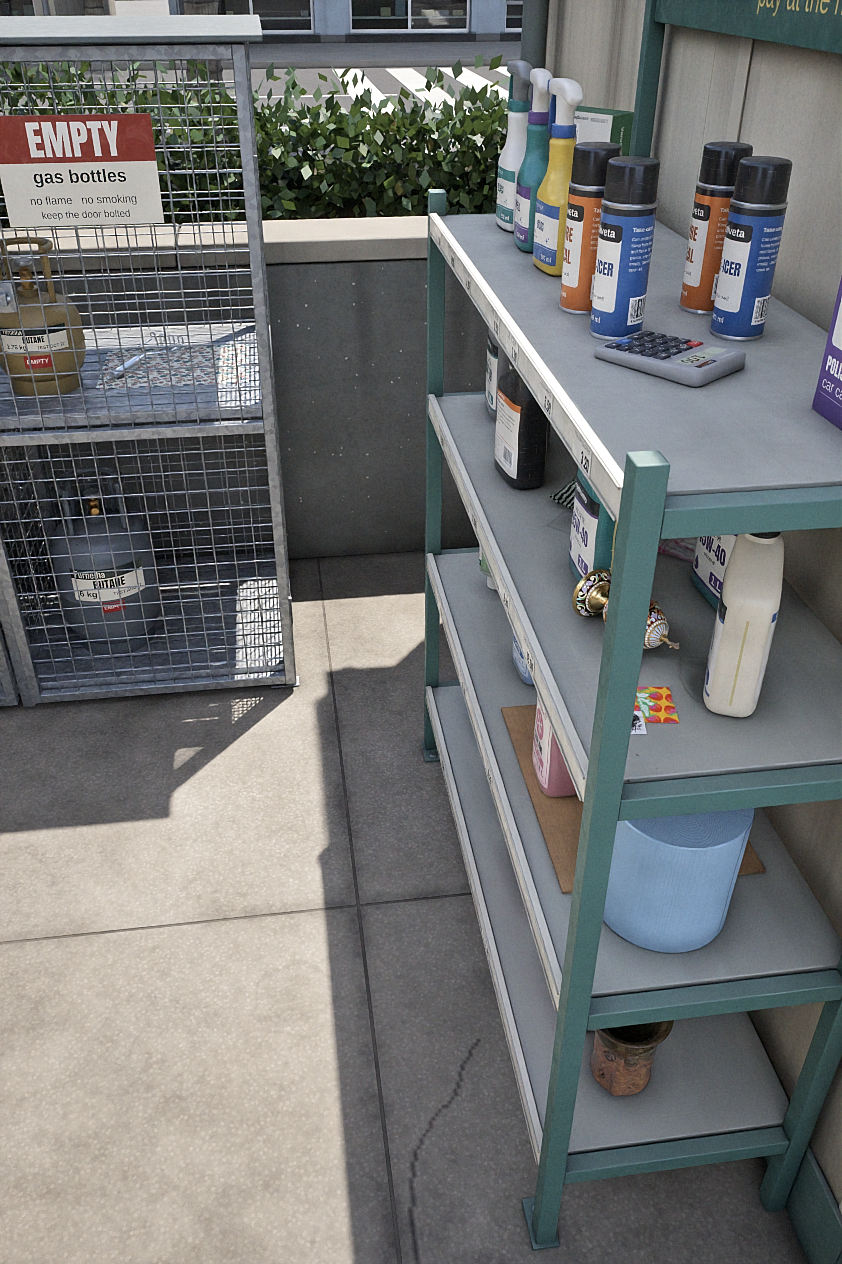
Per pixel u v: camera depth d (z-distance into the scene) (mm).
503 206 1727
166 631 2600
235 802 2388
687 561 1486
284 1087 1789
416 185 3342
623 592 926
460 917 2104
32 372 2201
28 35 1841
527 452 1641
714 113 1607
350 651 2902
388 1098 1772
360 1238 1579
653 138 1865
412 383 3071
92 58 1895
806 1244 1554
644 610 940
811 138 1329
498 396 1672
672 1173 1664
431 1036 1873
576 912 1169
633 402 1086
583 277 1321
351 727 2618
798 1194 1569
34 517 2879
